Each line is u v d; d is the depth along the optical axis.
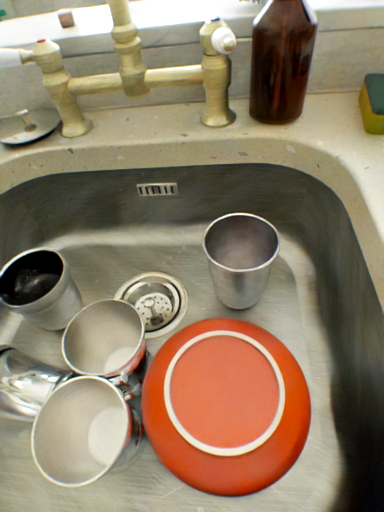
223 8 0.396
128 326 0.358
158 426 0.264
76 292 0.416
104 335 0.363
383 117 0.331
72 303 0.406
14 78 0.443
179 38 0.389
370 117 0.338
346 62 0.393
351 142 0.344
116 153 0.411
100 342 0.363
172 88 0.439
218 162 0.410
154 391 0.282
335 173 0.341
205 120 0.398
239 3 0.404
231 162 0.408
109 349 0.379
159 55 0.406
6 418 0.308
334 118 0.380
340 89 0.418
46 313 0.377
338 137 0.353
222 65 0.344
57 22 0.457
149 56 0.407
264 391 0.267
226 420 0.256
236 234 0.405
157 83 0.370
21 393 0.306
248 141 0.382
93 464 0.302
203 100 0.445
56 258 0.408
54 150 0.415
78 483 0.229
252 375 0.276
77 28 0.418
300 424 0.255
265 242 0.387
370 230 0.278
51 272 0.435
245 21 0.369
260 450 0.240
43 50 0.347
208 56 0.341
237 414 0.258
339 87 0.418
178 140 0.390
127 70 0.357
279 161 0.393
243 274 0.337
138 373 0.325
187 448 0.248
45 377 0.318
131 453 0.302
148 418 0.273
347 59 0.390
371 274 0.277
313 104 0.407
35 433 0.254
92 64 0.421
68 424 0.298
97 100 0.461
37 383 0.312
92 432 0.328
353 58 0.389
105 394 0.309
